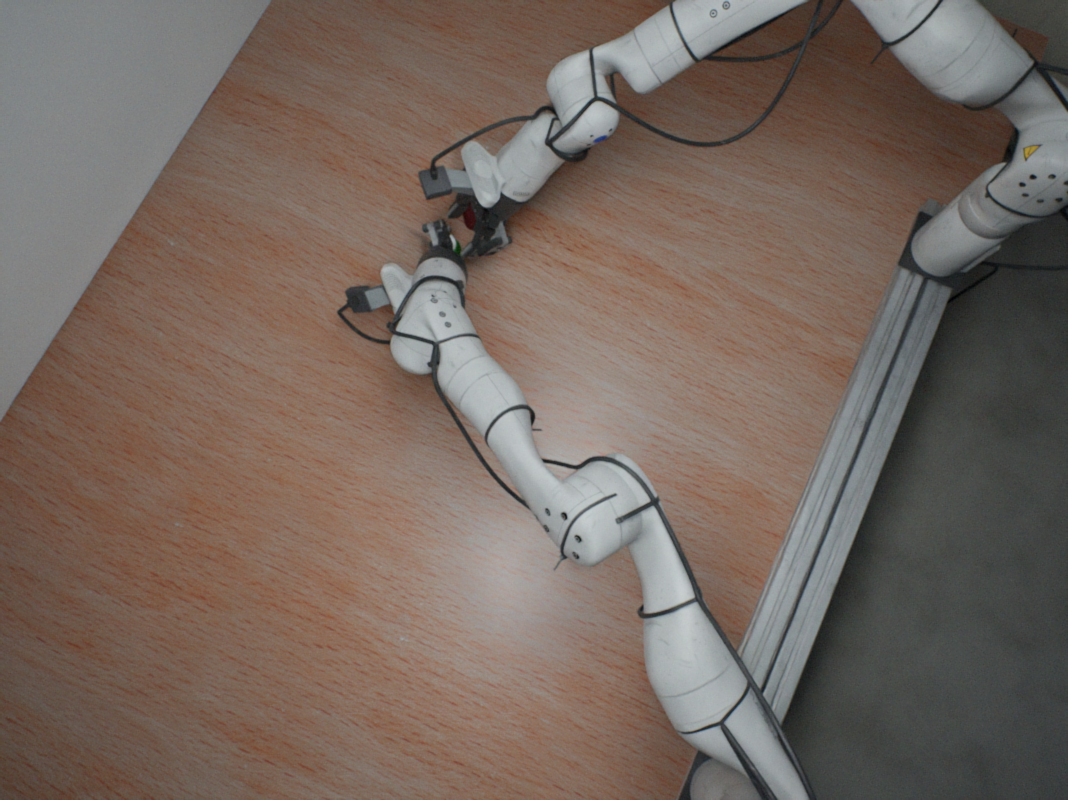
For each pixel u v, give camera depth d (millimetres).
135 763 1119
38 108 1039
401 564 1180
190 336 1257
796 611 1127
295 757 1121
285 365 1247
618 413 1230
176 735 1128
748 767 738
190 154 1326
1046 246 2071
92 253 1252
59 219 1157
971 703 1824
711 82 1357
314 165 1322
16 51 972
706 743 761
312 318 1264
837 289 1275
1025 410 1975
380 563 1180
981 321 2026
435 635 1158
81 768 1118
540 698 1139
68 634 1158
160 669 1147
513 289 1274
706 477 1209
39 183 1094
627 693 1140
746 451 1217
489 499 1201
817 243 1292
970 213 1076
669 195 1311
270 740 1126
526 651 1153
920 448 1954
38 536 1188
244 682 1143
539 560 1181
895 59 1367
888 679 1836
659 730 1130
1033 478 1938
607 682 1144
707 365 1247
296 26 1380
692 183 1315
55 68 1036
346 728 1130
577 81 903
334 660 1150
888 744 1805
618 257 1287
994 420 1969
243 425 1226
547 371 1245
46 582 1174
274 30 1378
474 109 1345
